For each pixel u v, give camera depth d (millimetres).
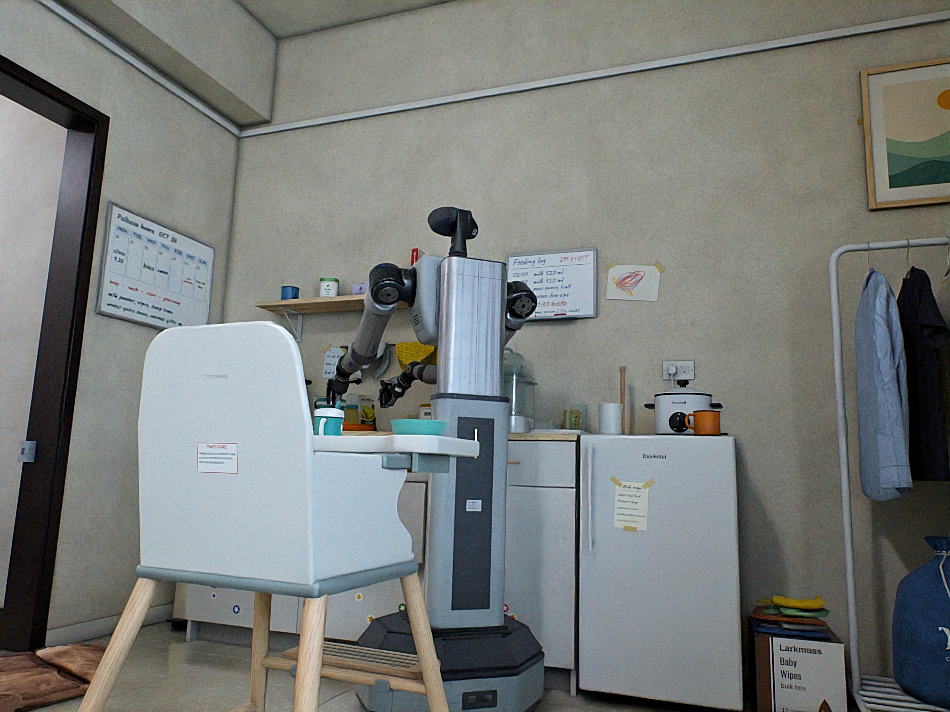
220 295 3620
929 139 2598
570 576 2343
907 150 2618
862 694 2111
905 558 2419
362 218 3434
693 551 2184
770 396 2655
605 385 2881
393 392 2917
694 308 2806
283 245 3575
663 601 2191
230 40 3449
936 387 2008
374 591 2580
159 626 3088
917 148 2607
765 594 2551
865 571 2454
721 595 2136
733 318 2748
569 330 2973
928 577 2074
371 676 1386
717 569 2152
